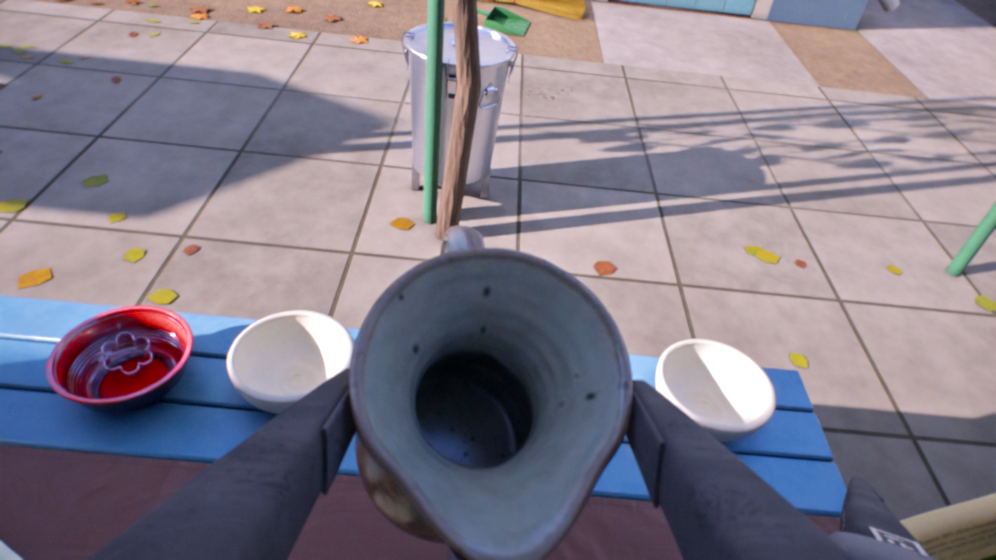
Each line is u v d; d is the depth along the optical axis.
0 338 1.024
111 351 0.993
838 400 1.671
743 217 2.276
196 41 2.939
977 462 1.563
